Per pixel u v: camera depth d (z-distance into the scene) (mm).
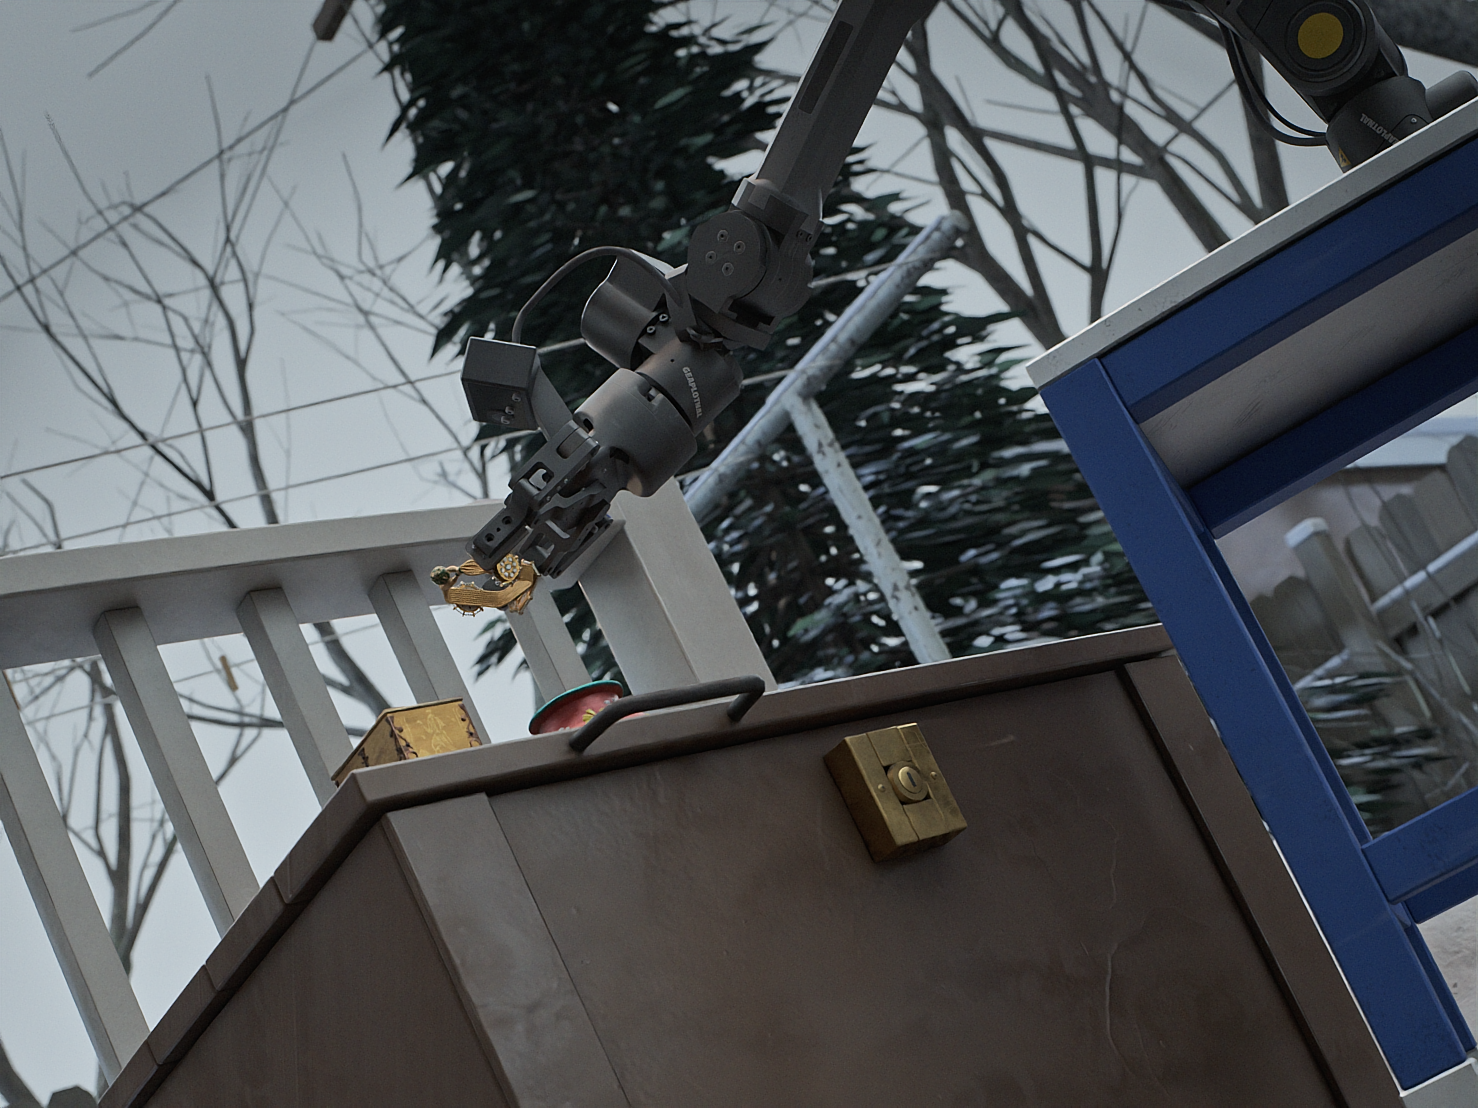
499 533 1252
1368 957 958
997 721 1240
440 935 943
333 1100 1062
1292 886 1340
